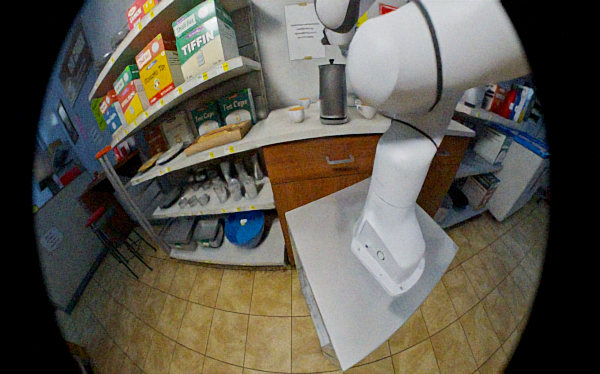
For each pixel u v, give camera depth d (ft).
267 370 1.759
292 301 2.716
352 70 0.445
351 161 1.536
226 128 2.175
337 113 1.372
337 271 0.970
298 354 1.940
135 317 2.130
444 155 1.386
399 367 1.332
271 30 1.880
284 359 1.895
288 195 1.982
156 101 1.485
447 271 2.113
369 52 0.337
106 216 2.113
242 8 1.566
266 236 3.549
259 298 2.829
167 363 1.573
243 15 1.641
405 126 0.624
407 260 0.684
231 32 1.451
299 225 1.342
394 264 0.741
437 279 0.676
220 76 1.632
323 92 1.317
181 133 2.643
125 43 0.832
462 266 1.988
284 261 3.170
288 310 2.586
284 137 1.481
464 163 2.116
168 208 2.966
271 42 2.006
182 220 3.818
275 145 1.582
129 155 2.540
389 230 0.772
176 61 1.373
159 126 2.484
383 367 1.437
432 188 1.893
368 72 0.377
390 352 1.573
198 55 1.262
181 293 2.879
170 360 1.638
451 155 1.496
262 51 2.093
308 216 1.403
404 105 0.404
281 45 2.043
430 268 0.754
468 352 0.858
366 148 1.573
